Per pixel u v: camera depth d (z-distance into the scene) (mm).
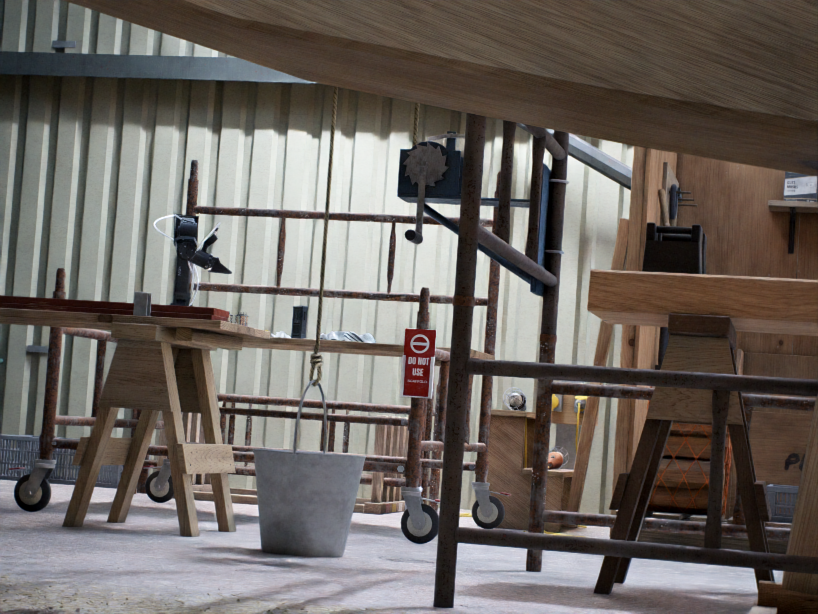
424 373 5847
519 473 7153
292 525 4929
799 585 3783
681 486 6498
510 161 4235
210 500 7710
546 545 3743
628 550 3706
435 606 3781
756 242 8146
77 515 5484
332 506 4945
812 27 1220
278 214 7276
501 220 4229
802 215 8113
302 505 4921
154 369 5446
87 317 5480
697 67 1245
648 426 4397
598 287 4439
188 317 5542
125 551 4682
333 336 6846
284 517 4934
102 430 5482
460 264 3820
